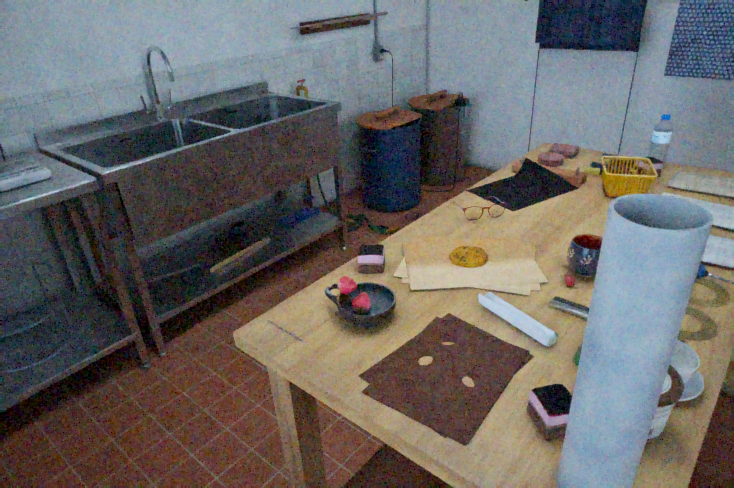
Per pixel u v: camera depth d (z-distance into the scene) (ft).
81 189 5.906
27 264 7.644
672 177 5.436
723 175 5.412
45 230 7.704
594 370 1.864
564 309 3.434
